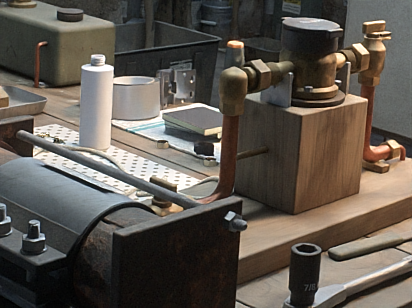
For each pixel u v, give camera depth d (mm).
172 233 1076
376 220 1539
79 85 2198
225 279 1156
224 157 1421
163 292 1084
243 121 1513
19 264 1102
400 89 3318
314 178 1493
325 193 1521
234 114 1402
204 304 1137
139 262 1048
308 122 1456
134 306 1055
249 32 6837
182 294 1107
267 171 1494
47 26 2147
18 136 1361
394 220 1577
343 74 1564
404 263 1387
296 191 1467
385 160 1731
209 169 1750
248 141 1511
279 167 1478
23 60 2207
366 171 1694
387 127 3368
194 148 1808
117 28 5122
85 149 1767
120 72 4583
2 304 1219
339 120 1511
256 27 7001
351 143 1546
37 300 1091
